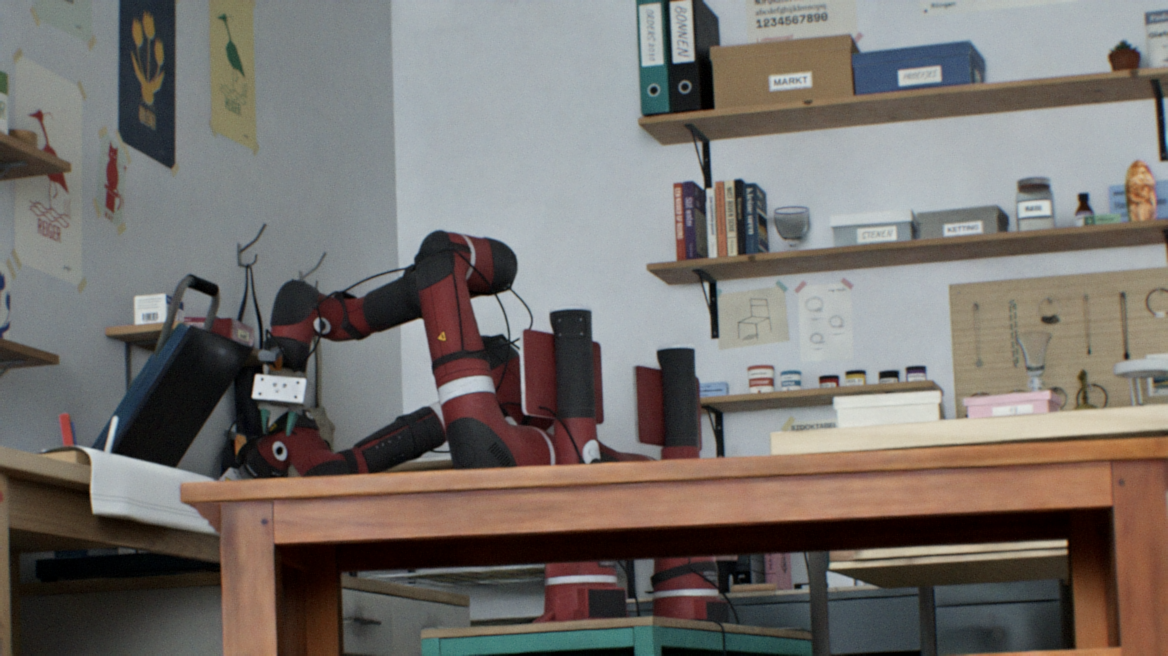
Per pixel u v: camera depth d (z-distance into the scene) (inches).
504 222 285.86
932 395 154.08
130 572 197.47
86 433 213.33
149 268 226.97
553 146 284.94
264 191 253.23
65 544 189.70
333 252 270.12
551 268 283.80
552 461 198.38
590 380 199.61
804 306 275.03
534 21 286.87
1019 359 267.17
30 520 148.46
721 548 139.19
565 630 189.76
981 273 269.74
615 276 281.56
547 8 286.55
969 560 163.05
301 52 264.87
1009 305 266.73
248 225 248.88
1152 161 265.34
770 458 121.18
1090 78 257.79
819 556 155.48
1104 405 262.72
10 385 201.24
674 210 271.31
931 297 271.11
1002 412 152.06
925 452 120.47
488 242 202.19
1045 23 269.89
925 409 154.26
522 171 285.76
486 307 285.63
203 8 241.54
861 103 265.28
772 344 275.76
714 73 270.12
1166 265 264.03
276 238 255.45
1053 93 262.84
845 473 120.98
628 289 281.00
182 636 193.53
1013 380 267.17
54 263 209.54
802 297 275.16
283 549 133.53
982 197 270.38
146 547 162.99
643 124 271.58
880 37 275.08
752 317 276.63
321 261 260.21
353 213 276.49
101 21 220.46
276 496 123.36
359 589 203.00
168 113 232.57
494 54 287.93
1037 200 261.93
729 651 202.51
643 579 277.73
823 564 155.53
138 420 199.14
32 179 206.66
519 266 284.91
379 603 206.91
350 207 275.74
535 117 285.85
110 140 220.81
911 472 120.67
